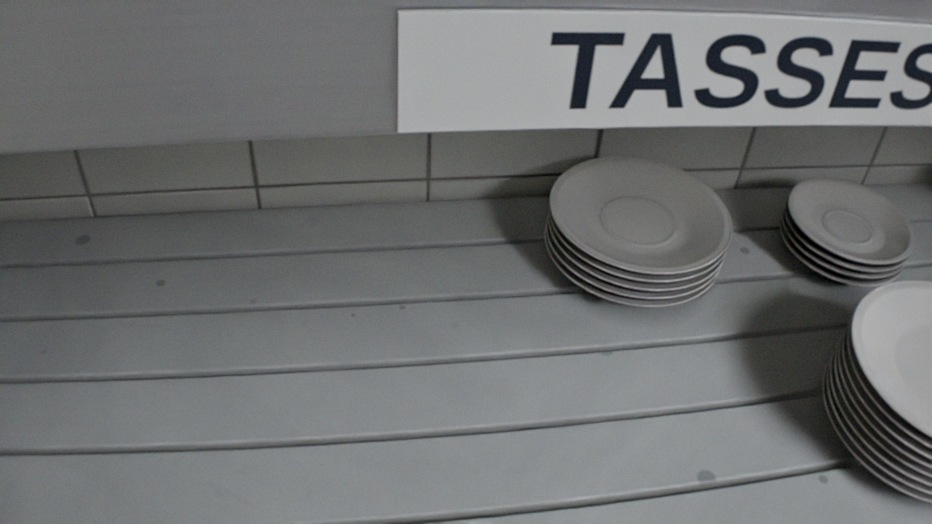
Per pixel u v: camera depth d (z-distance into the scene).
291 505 0.461
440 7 0.116
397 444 0.501
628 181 0.659
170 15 0.111
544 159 0.696
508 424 0.519
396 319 0.587
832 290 0.636
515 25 0.119
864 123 0.141
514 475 0.487
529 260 0.646
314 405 0.521
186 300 0.588
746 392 0.548
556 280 0.629
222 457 0.483
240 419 0.507
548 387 0.544
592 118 0.132
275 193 0.680
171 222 0.658
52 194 0.645
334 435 0.503
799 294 0.631
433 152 0.675
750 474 0.494
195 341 0.557
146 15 0.110
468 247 0.655
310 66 0.120
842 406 0.496
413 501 0.469
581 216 0.620
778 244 0.680
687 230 0.618
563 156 0.697
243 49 0.116
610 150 0.700
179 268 0.615
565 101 0.129
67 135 0.121
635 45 0.124
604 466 0.495
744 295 0.627
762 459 0.503
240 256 0.637
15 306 0.569
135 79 0.116
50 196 0.647
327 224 0.668
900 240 0.632
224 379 0.532
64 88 0.115
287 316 0.582
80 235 0.638
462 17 0.117
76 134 0.121
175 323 0.569
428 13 0.115
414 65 0.121
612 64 0.125
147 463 0.474
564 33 0.120
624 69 0.126
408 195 0.702
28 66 0.112
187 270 0.614
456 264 0.638
